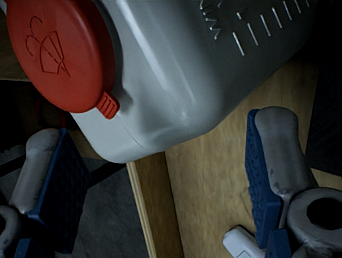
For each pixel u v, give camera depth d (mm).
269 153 89
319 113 249
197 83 136
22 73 301
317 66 252
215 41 141
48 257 97
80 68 137
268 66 172
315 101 244
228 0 151
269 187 84
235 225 380
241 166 337
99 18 127
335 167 273
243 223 371
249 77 157
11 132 1865
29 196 96
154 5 126
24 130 1886
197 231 426
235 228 370
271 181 85
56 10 127
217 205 383
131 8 127
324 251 74
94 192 2161
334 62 218
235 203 365
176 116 142
